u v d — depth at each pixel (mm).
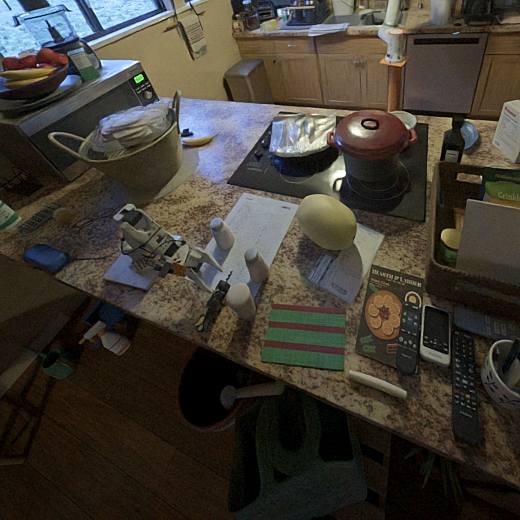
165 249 754
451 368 596
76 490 1136
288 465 658
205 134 1445
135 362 1464
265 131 1385
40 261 905
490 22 2090
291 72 2972
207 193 1105
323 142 1142
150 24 1998
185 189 1140
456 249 671
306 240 883
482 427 524
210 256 756
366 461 866
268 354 657
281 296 759
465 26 2165
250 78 2704
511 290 587
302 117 1208
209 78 2644
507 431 516
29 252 940
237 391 987
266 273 793
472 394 546
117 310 1687
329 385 600
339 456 881
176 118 1137
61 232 1046
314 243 871
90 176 1293
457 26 2187
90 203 1150
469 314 656
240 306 654
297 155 1112
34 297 1523
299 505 667
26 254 935
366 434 911
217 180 1157
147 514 1064
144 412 1300
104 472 1166
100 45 1700
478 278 603
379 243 842
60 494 1134
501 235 603
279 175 1125
